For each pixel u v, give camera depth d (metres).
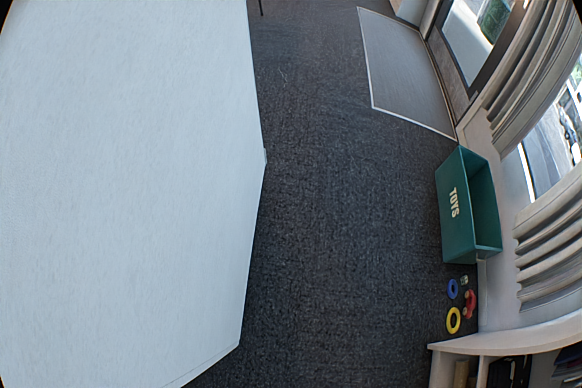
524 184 0.492
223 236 0.420
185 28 0.178
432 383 0.629
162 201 0.197
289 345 0.726
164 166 0.194
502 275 0.605
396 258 0.836
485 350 0.368
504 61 0.485
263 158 0.784
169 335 0.214
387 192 0.931
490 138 0.756
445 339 0.712
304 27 1.324
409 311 0.764
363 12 1.477
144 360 0.156
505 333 0.441
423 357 0.695
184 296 0.259
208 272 0.349
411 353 0.706
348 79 1.153
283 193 0.913
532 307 0.317
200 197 0.296
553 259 0.228
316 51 1.228
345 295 0.789
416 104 1.133
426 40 1.428
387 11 1.552
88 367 0.075
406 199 0.924
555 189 0.253
